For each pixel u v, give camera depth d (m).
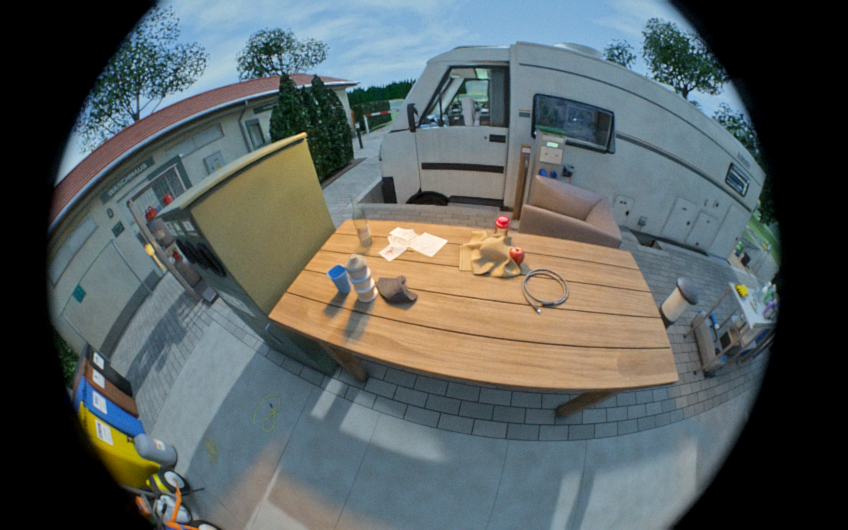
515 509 0.551
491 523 0.518
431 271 0.822
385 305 0.728
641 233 1.970
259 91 3.832
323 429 1.002
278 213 0.775
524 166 1.846
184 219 0.455
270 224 0.744
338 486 0.738
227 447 0.795
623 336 0.484
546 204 1.578
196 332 1.564
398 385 1.204
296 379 1.252
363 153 5.649
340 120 4.057
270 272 0.775
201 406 0.985
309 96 3.176
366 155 5.386
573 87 1.310
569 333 0.550
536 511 0.505
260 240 0.707
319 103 3.418
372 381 1.235
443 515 0.600
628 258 0.722
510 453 0.807
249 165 0.587
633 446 0.542
